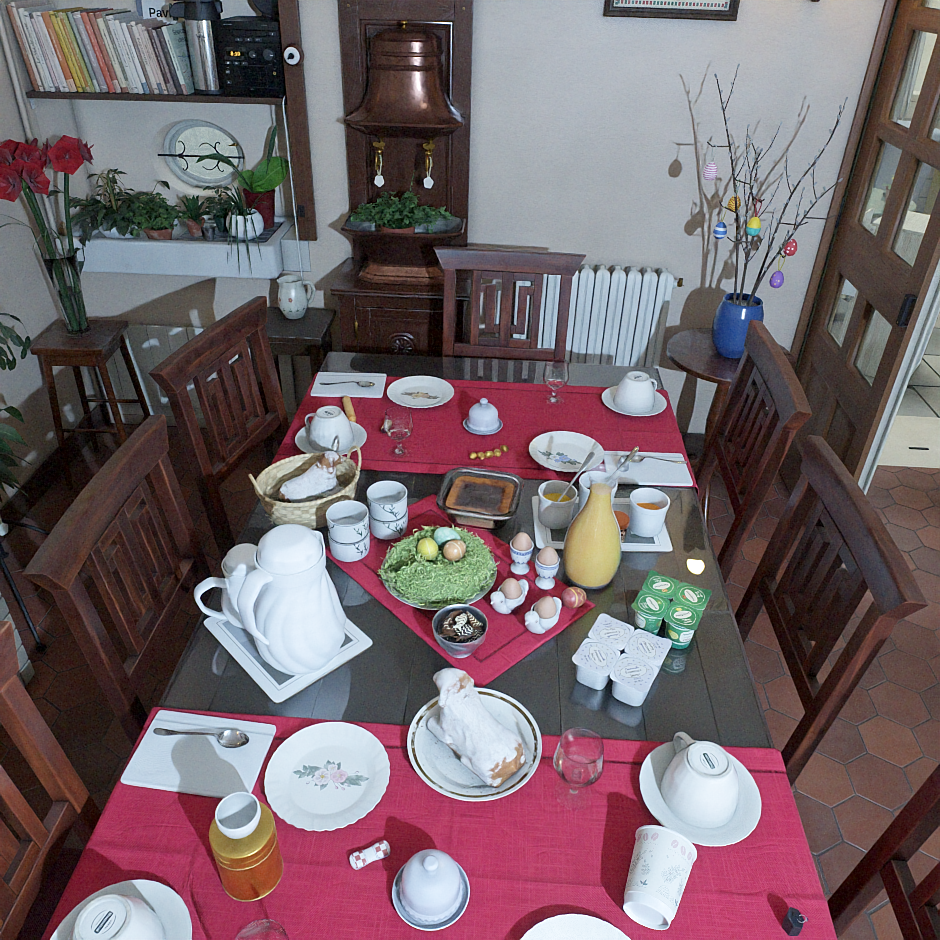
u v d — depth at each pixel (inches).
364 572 66.05
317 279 125.20
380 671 57.55
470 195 116.29
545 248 120.04
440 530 64.93
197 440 75.93
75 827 50.67
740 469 80.42
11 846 43.62
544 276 117.02
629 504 74.84
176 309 129.66
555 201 115.99
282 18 104.00
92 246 120.32
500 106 109.16
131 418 142.35
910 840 45.90
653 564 68.28
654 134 109.91
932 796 44.07
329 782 49.21
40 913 70.58
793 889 44.30
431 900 41.14
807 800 82.32
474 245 120.48
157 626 61.71
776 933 42.27
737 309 103.51
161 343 132.46
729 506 125.95
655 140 110.34
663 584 61.79
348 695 55.64
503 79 107.21
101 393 139.75
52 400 117.23
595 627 58.53
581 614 62.50
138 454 60.19
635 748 52.04
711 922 42.67
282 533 52.29
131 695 57.18
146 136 126.47
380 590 64.27
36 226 118.87
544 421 87.71
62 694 91.61
